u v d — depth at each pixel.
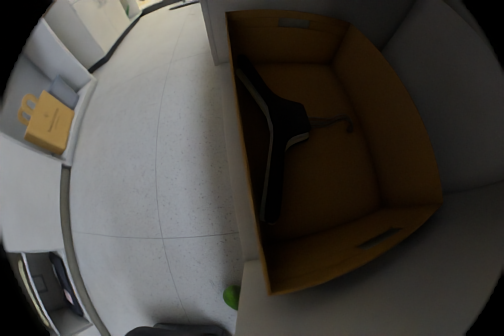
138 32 0.707
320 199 0.332
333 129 0.373
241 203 0.329
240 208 0.327
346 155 0.358
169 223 0.412
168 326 0.280
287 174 0.342
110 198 0.415
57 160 0.310
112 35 0.514
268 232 0.313
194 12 0.736
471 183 0.118
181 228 0.411
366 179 0.345
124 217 0.404
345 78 0.385
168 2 0.828
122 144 0.464
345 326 0.068
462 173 0.155
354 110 0.392
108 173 0.436
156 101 0.509
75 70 0.337
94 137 0.470
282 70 0.414
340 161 0.353
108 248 0.367
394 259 0.133
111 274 0.339
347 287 0.126
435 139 0.253
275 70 0.413
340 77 0.407
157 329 0.216
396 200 0.278
